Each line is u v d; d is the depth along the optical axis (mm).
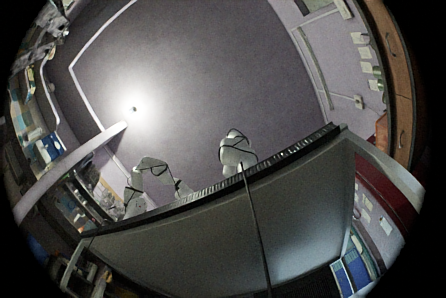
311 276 519
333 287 377
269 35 1971
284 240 647
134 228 607
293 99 2312
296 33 1752
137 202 904
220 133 2521
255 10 1829
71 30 1334
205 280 837
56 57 1458
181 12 1847
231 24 1928
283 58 2090
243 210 557
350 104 1481
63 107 1774
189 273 789
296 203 552
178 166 2738
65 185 1358
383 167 249
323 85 1837
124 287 1291
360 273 2088
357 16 646
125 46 2002
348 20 781
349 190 500
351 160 446
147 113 2402
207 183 2863
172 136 2540
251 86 2258
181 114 2412
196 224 587
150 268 794
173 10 1829
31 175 709
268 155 2659
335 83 1593
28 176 668
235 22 1915
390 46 295
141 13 1812
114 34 1907
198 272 777
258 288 957
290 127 2477
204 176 2808
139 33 1940
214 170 2761
